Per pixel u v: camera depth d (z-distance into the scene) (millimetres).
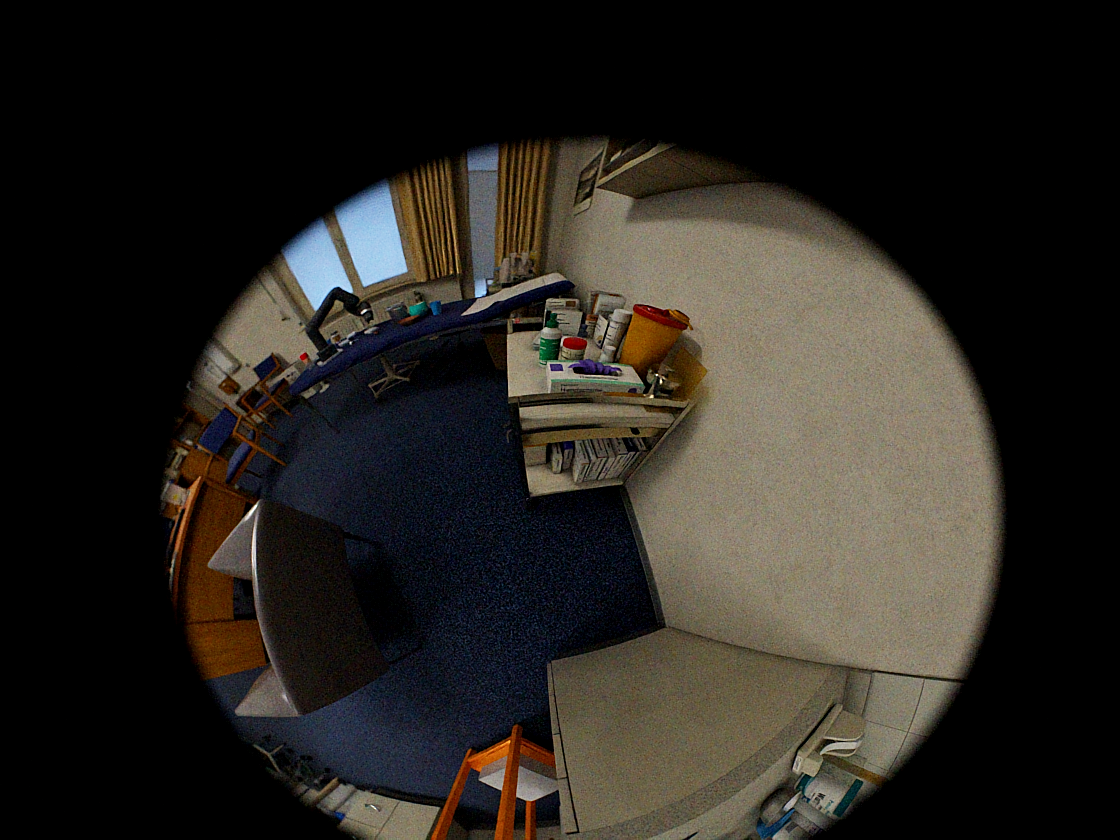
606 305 463
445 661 730
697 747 158
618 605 970
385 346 558
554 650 854
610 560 1033
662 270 300
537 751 519
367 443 980
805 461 258
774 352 218
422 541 897
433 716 577
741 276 148
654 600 982
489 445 1118
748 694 239
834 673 139
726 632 522
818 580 249
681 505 702
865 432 122
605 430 556
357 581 736
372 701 489
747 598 450
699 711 256
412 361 1296
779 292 115
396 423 1064
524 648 834
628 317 375
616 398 404
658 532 884
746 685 271
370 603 722
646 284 397
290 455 760
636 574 1031
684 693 341
